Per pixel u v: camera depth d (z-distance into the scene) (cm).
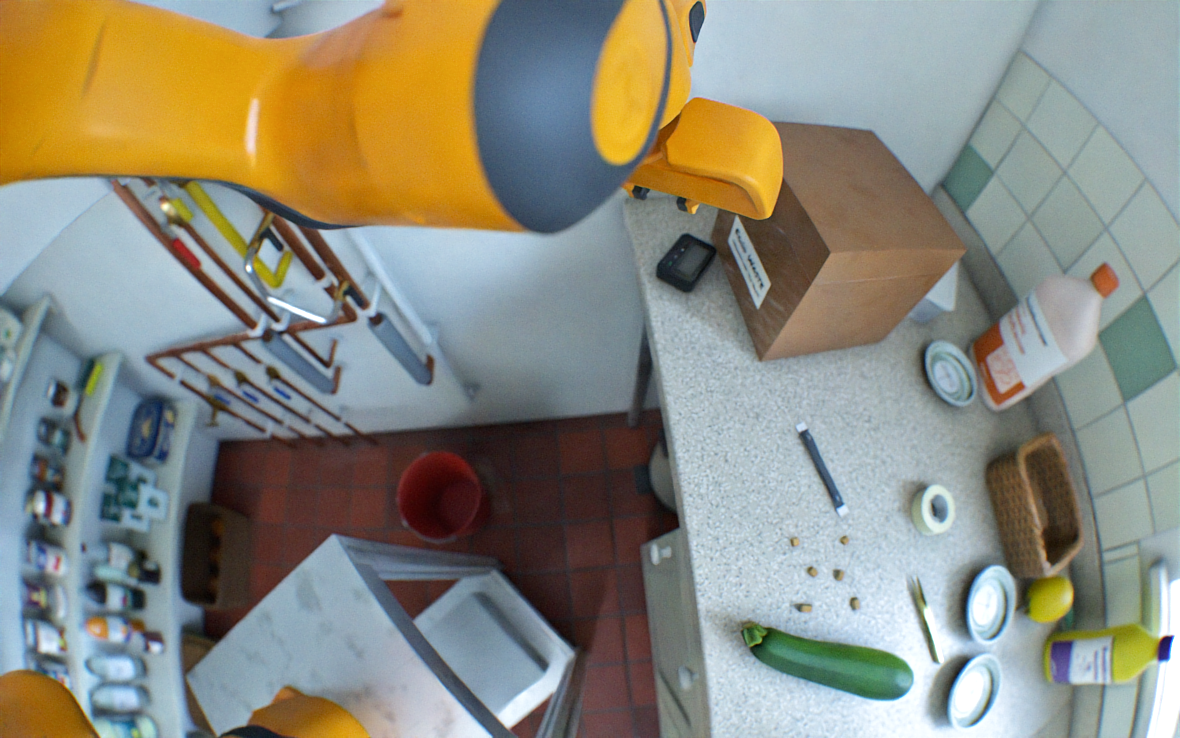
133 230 43.1
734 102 45.0
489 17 7.4
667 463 97.8
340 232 57.5
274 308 70.9
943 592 32.0
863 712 27.4
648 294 50.8
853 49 36.0
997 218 43.5
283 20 26.8
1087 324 24.1
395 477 130.8
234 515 112.6
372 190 11.8
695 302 50.1
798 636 32.3
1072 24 15.4
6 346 33.7
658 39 11.4
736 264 48.0
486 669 83.1
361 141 10.0
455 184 10.3
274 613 36.9
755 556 36.4
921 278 33.8
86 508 63.5
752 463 40.7
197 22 6.8
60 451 52.9
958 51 31.9
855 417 42.3
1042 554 26.0
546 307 82.8
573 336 93.7
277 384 99.5
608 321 89.5
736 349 46.9
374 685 34.0
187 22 6.4
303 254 53.5
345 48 9.3
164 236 39.5
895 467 39.3
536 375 109.5
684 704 56.8
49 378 55.1
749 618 33.7
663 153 24.4
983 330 47.1
